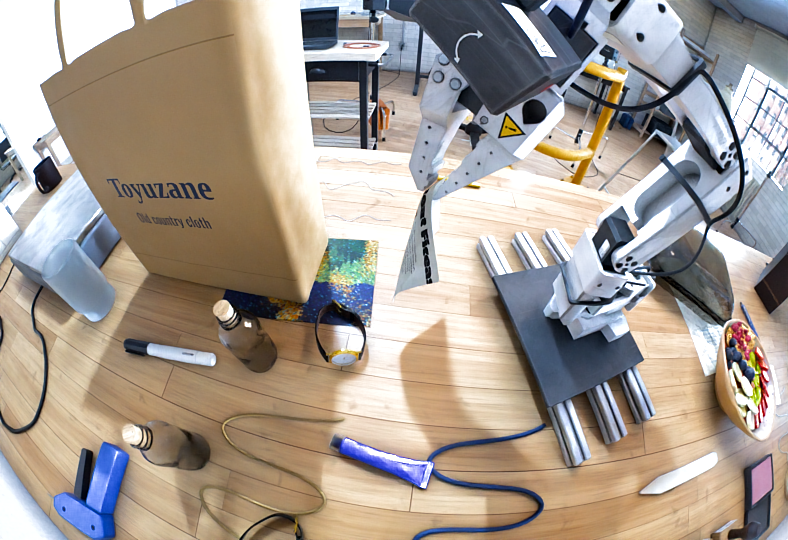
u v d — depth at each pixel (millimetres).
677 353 289
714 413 222
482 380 281
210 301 323
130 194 219
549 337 283
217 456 217
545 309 299
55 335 258
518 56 56
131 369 256
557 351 273
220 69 130
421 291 347
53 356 237
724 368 209
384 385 277
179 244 272
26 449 139
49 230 299
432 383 279
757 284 357
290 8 158
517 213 445
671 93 86
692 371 268
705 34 1838
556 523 184
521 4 57
